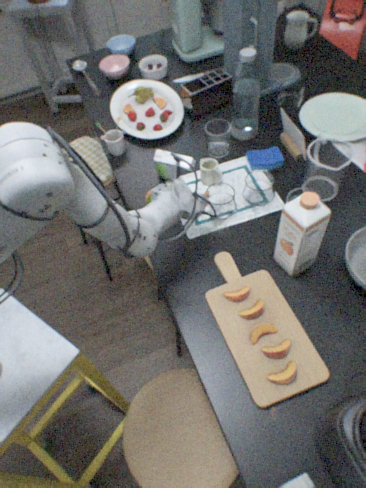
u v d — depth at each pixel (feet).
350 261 3.024
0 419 2.714
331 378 2.614
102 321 6.367
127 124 4.379
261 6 3.617
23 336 3.063
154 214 2.632
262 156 3.757
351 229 3.283
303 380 2.570
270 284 3.003
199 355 2.802
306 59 4.788
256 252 3.254
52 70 9.711
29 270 7.118
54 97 9.456
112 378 5.808
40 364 2.914
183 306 3.040
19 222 1.518
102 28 9.580
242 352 2.721
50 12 7.721
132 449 3.283
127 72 4.909
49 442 5.249
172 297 3.096
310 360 2.640
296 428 2.464
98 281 6.820
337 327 2.811
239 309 2.911
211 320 2.947
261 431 2.476
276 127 4.127
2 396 2.806
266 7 3.643
